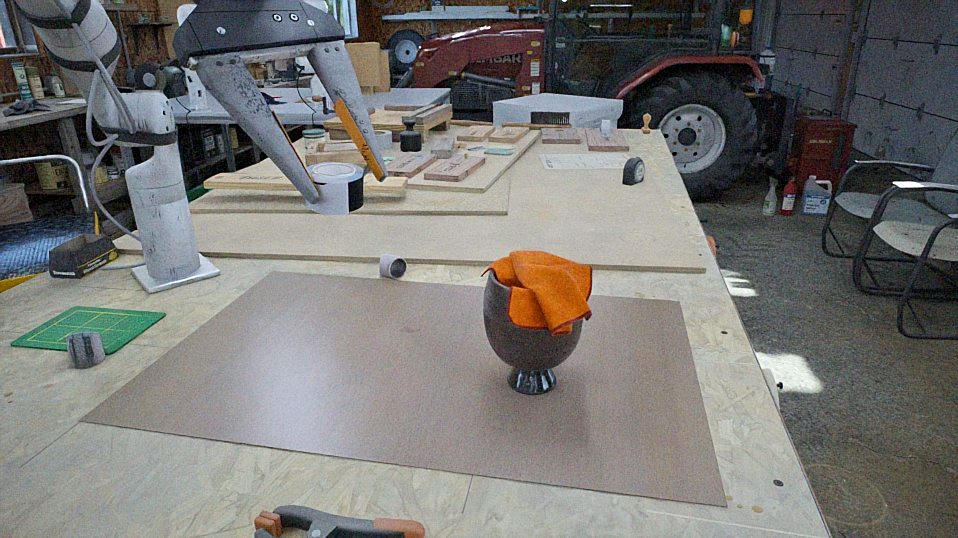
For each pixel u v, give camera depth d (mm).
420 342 902
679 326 941
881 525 1768
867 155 6317
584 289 723
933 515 1799
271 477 643
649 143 2266
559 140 2201
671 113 4568
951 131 4960
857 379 2478
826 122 4738
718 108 4490
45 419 737
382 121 2148
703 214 4523
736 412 741
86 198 2657
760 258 3708
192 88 3501
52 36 797
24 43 3850
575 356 862
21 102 3177
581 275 722
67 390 794
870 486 1916
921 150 5368
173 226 1080
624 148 2078
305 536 569
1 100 3569
